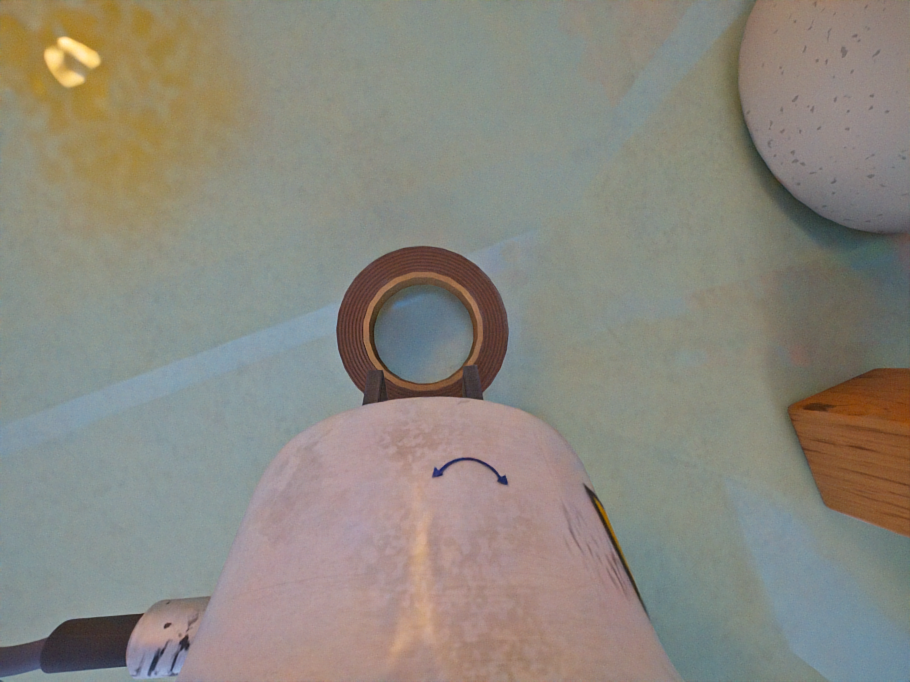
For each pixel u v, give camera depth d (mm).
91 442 142
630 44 163
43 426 141
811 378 163
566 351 156
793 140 140
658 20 164
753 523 159
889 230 151
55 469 141
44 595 139
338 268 151
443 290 153
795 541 160
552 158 158
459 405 76
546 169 158
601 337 157
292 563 53
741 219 163
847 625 160
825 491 148
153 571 142
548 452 72
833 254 166
